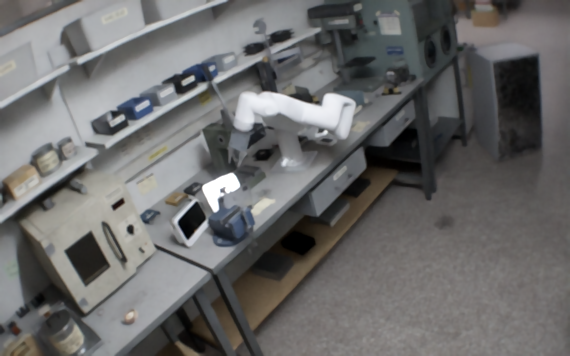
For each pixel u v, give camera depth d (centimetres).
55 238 133.1
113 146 189.9
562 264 217.2
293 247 266.4
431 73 287.3
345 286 260.2
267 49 232.2
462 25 757.4
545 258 226.4
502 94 300.0
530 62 287.9
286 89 273.5
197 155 228.8
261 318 226.4
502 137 317.1
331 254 289.8
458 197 304.5
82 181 164.0
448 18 311.5
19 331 145.5
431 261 257.2
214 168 229.2
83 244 178.5
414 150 326.1
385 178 314.4
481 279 231.3
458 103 345.3
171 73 207.9
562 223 245.5
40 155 148.0
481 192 301.4
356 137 217.5
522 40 604.2
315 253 262.5
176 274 157.3
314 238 275.6
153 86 197.6
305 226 289.3
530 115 309.3
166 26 200.2
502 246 248.0
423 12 322.6
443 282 239.2
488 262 240.8
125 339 132.0
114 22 154.8
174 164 218.3
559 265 217.5
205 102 227.2
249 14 240.1
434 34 285.8
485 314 209.1
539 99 302.9
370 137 250.4
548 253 228.8
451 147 368.6
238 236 158.8
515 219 264.9
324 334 231.5
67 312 129.2
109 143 164.9
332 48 297.0
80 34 149.6
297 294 265.0
